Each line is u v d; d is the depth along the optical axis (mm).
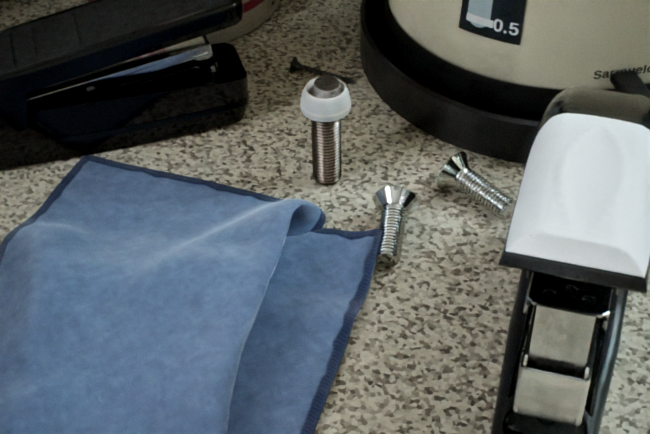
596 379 360
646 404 369
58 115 455
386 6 505
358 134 483
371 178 460
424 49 473
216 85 469
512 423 346
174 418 357
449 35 458
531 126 449
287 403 368
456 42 457
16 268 409
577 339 312
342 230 430
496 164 466
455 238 431
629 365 382
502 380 363
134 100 461
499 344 390
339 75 511
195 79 492
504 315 400
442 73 471
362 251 419
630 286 277
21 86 438
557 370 320
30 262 406
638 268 275
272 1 552
